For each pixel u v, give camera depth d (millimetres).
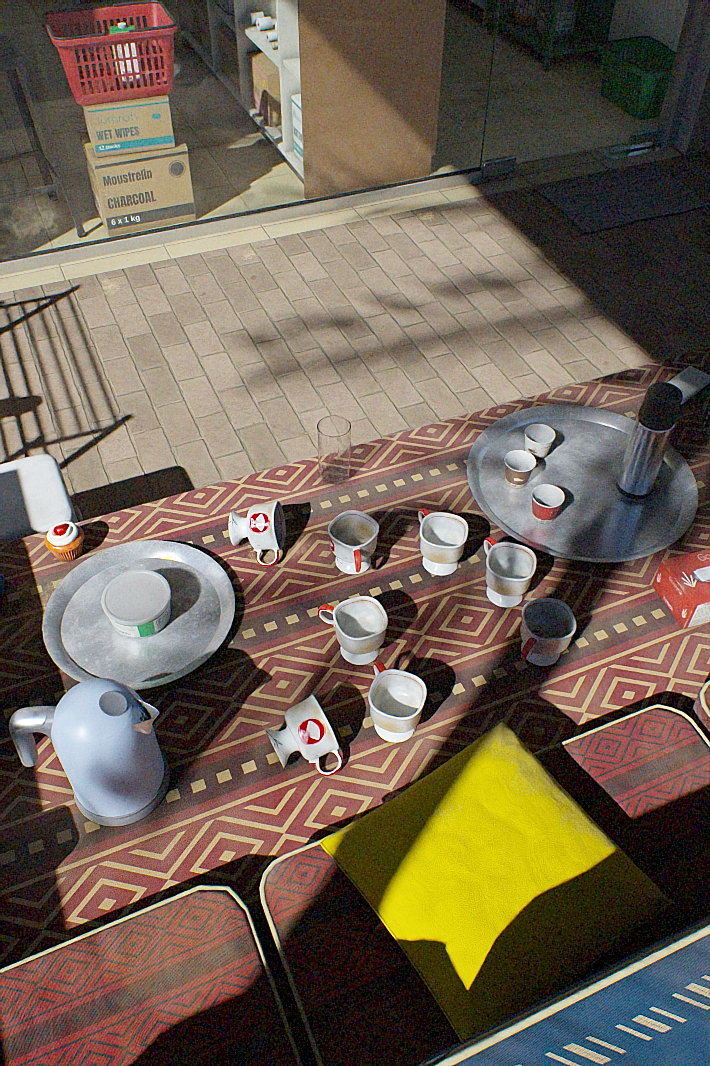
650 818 1321
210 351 2970
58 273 3296
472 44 4997
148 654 1617
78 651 1620
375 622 1614
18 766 1464
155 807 1412
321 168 3644
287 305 3165
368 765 1471
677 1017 805
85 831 1389
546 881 1138
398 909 1140
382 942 1196
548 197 3725
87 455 2610
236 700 1554
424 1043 1114
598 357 2969
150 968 1170
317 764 1452
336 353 2970
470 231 3543
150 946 1188
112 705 1273
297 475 1949
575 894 1133
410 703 1503
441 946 1099
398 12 3338
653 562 1785
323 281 3277
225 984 1159
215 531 1832
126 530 1831
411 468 1969
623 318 3130
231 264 3352
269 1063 1096
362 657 1606
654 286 3276
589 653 1631
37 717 1284
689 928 865
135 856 1362
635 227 3579
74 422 2712
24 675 1585
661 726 1427
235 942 1192
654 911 1172
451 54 4886
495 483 1936
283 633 1655
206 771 1461
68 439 2658
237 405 2776
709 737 1465
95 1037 1115
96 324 3071
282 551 1795
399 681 1500
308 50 3300
